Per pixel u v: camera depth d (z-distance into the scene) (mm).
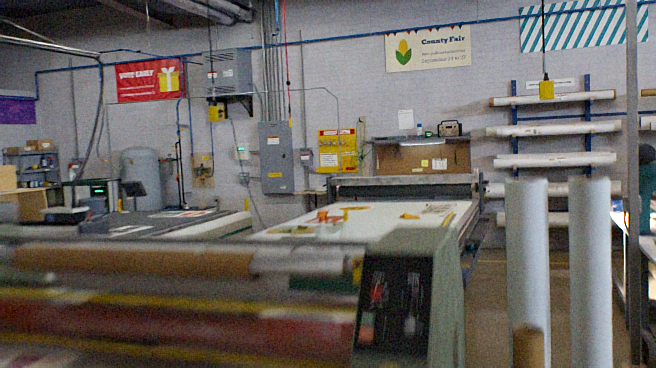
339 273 1634
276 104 8850
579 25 7294
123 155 9132
